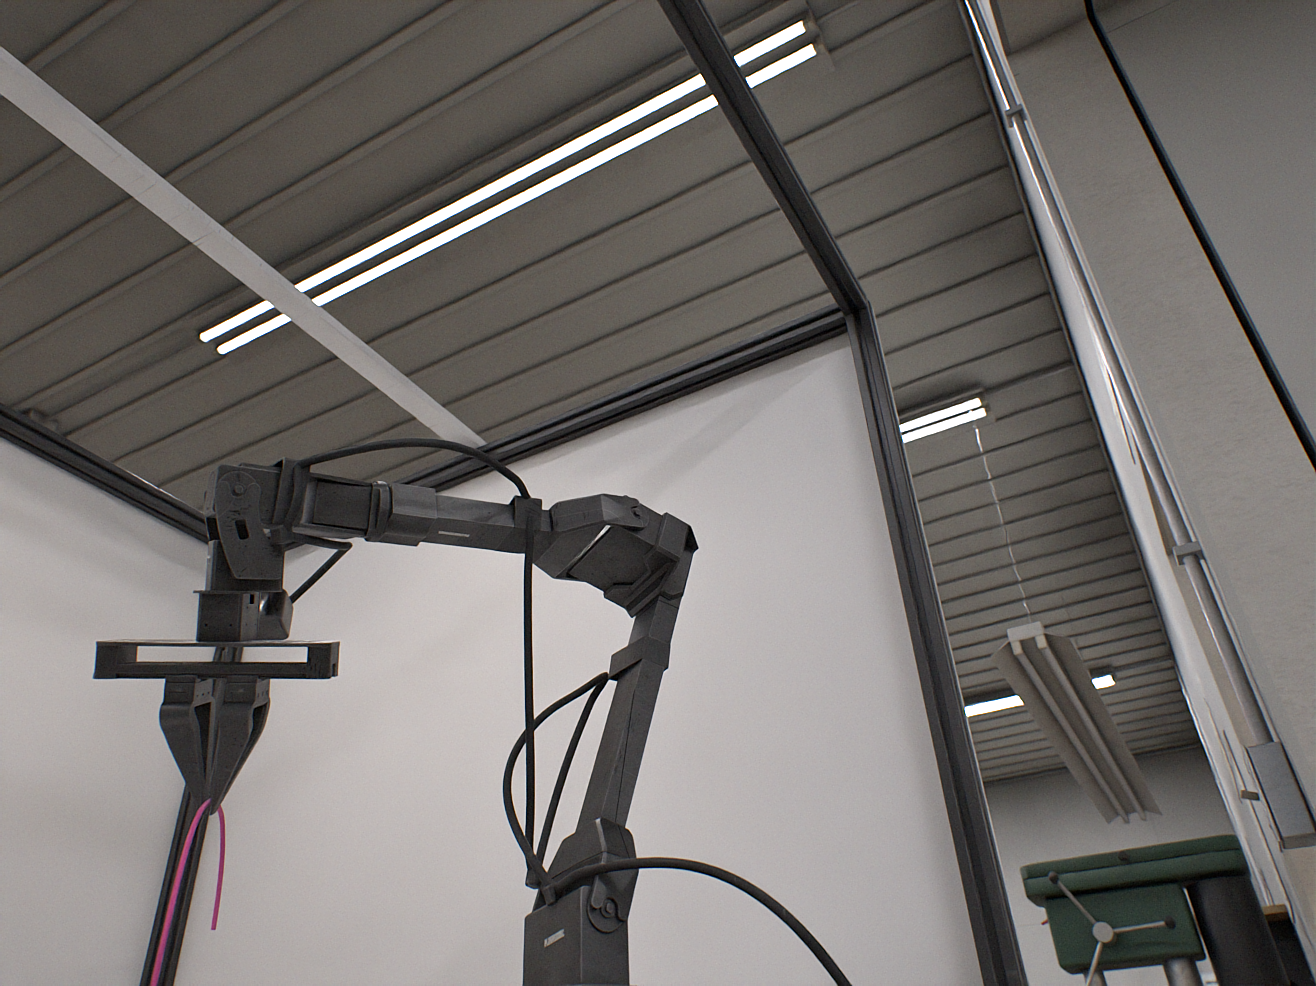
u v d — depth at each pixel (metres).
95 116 3.054
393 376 1.358
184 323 3.667
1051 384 4.292
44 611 1.361
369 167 3.239
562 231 3.488
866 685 1.040
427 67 2.959
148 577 1.518
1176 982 2.321
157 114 3.055
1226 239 1.401
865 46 2.962
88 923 1.285
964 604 5.961
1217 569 1.200
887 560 1.096
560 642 1.274
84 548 1.442
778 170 1.068
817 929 0.949
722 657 1.143
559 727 1.211
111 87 2.977
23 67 0.984
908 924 0.911
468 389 4.162
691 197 3.367
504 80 3.003
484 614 1.365
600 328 3.894
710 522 1.244
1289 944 2.815
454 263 3.590
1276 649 1.130
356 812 1.310
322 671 0.684
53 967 1.234
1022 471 4.798
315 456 0.701
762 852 1.011
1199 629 2.259
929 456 4.694
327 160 3.212
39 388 4.053
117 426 4.270
